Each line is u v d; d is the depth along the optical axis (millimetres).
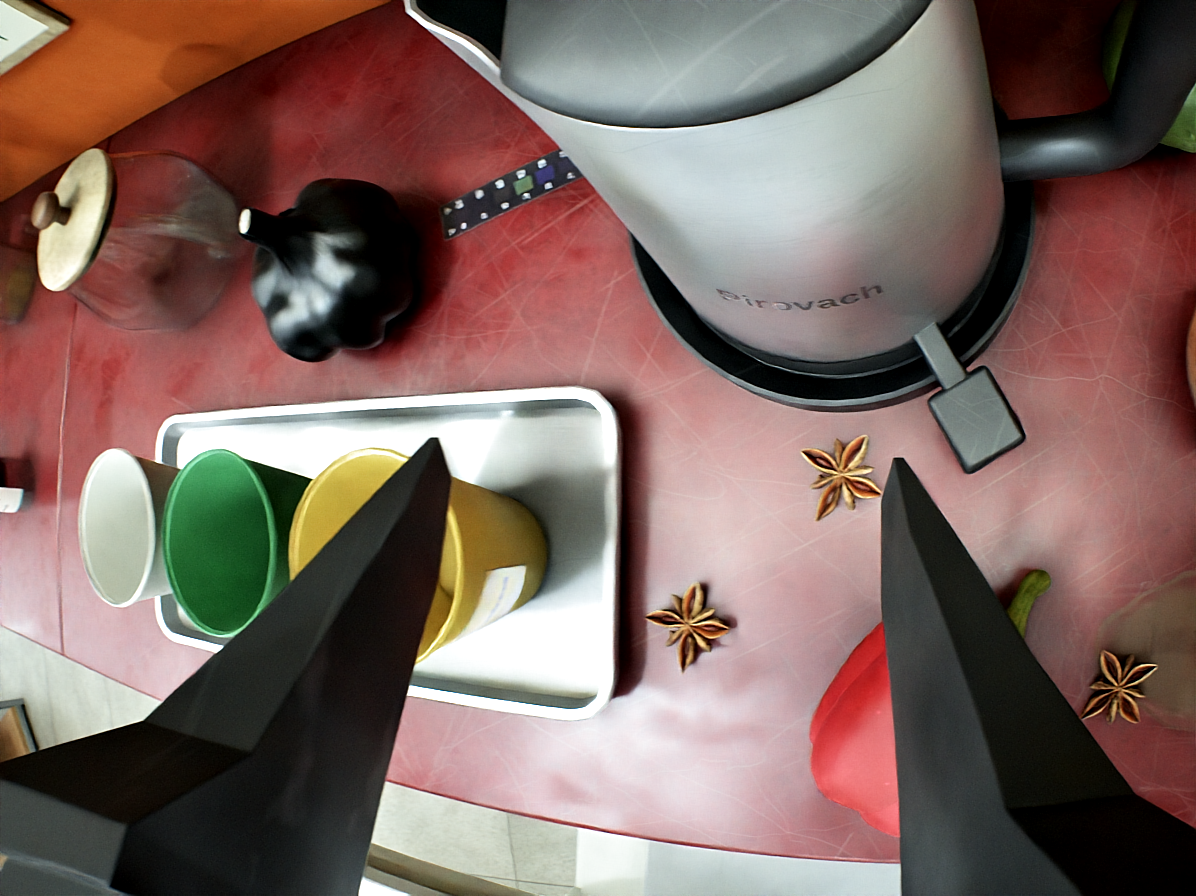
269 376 439
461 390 383
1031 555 274
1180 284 252
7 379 613
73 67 445
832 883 817
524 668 354
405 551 109
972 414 252
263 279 370
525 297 373
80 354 543
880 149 151
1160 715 242
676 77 132
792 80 125
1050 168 224
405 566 109
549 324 366
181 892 62
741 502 324
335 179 375
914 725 96
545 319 367
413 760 379
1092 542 264
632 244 328
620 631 341
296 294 363
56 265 380
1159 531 251
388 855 401
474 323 383
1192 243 250
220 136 488
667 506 337
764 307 234
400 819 1447
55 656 2056
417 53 418
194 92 514
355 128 431
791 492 316
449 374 386
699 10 129
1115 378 264
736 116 132
